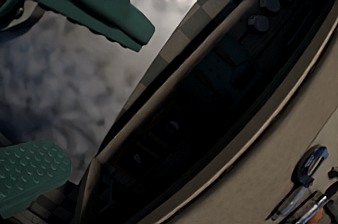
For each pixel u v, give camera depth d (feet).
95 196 1.822
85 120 1.050
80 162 1.093
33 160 0.182
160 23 1.042
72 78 0.984
